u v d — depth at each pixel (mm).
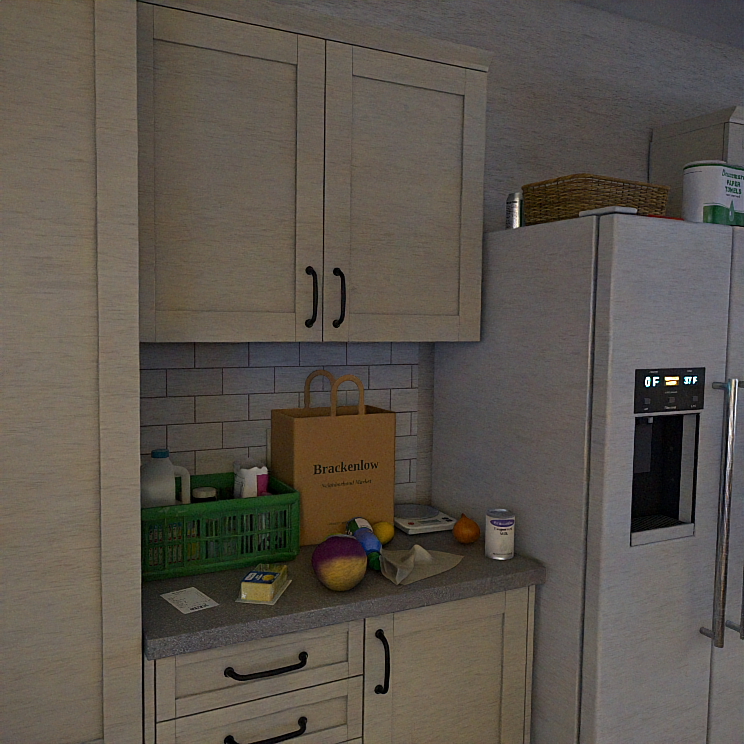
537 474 1844
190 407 1982
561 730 1782
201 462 2007
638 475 1829
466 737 1757
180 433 1975
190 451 1992
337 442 1929
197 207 1628
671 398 1704
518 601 1790
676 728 1807
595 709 1679
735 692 1903
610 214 1611
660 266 1664
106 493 1319
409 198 1872
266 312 1712
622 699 1711
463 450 2140
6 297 1229
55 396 1275
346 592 1589
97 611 1334
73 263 1273
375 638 1610
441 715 1718
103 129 1272
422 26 2226
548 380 1799
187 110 1603
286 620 1465
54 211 1253
